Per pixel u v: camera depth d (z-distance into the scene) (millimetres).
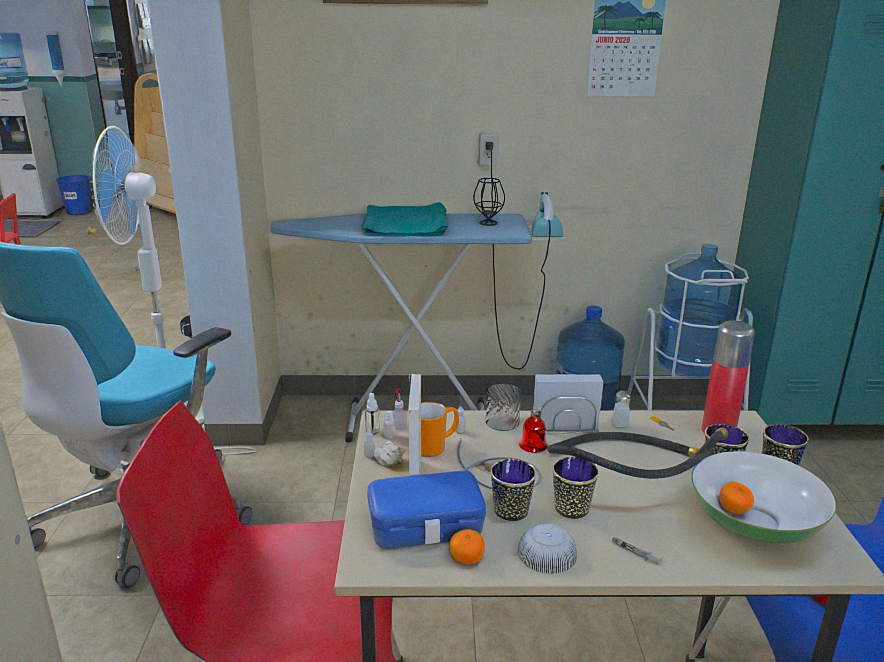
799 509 1445
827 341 2879
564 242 3182
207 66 2490
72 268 1974
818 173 2621
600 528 1443
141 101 6153
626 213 3135
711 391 1710
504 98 2946
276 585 1726
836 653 1518
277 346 3341
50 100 6071
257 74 2900
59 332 2070
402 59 2885
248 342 2888
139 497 1474
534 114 2971
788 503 1468
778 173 2824
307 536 1851
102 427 2203
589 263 3220
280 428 3192
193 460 1721
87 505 2519
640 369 3425
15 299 2057
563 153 3033
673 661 2090
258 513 2671
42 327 2063
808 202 2662
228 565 1761
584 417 1748
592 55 2883
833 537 1424
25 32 5870
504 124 2985
